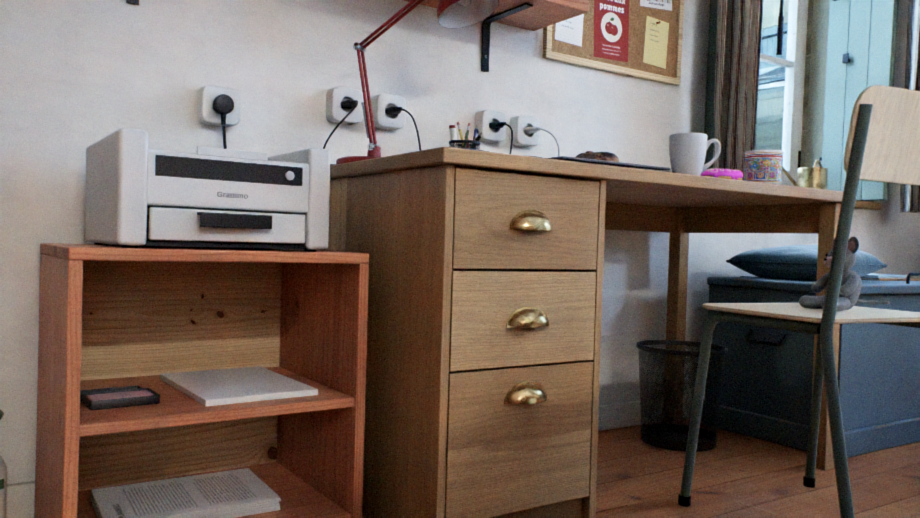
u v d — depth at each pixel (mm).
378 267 1540
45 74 1507
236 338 1690
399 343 1465
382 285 1525
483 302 1387
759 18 2439
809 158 3474
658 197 2014
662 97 2495
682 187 1676
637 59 2406
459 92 2050
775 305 1716
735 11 2404
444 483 1355
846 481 1358
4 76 1469
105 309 1540
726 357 2451
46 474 1334
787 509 1711
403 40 1948
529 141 2143
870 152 1388
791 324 1472
